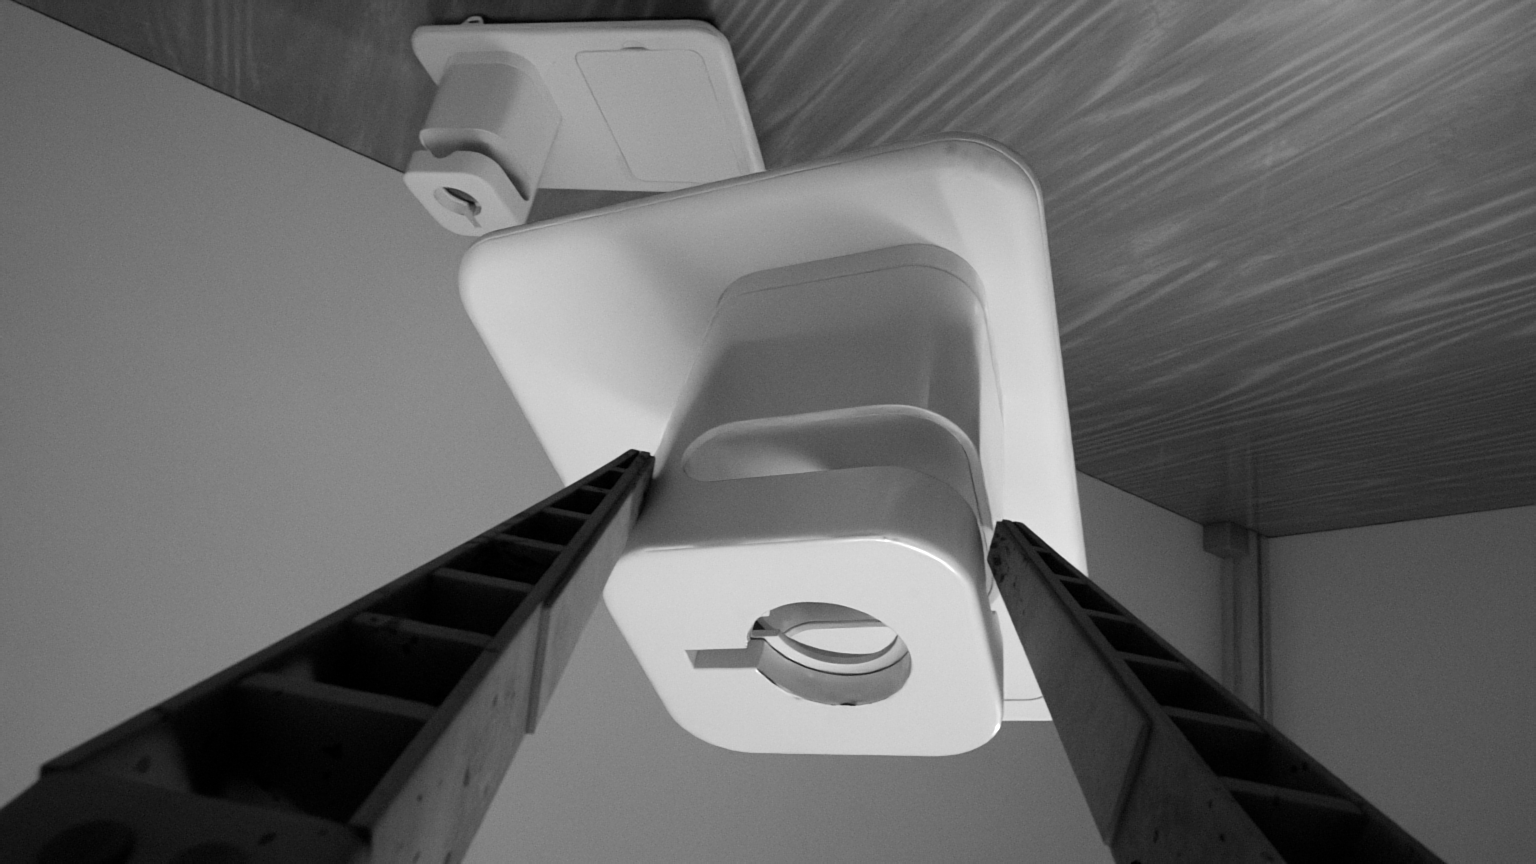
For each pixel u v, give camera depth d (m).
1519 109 0.480
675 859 0.722
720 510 0.151
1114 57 0.499
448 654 0.084
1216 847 0.079
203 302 0.648
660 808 0.725
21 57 0.628
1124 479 1.068
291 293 0.679
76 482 0.586
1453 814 0.891
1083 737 0.109
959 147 0.191
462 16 0.565
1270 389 0.806
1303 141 0.529
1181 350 0.773
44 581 0.566
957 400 0.166
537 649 0.097
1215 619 1.129
